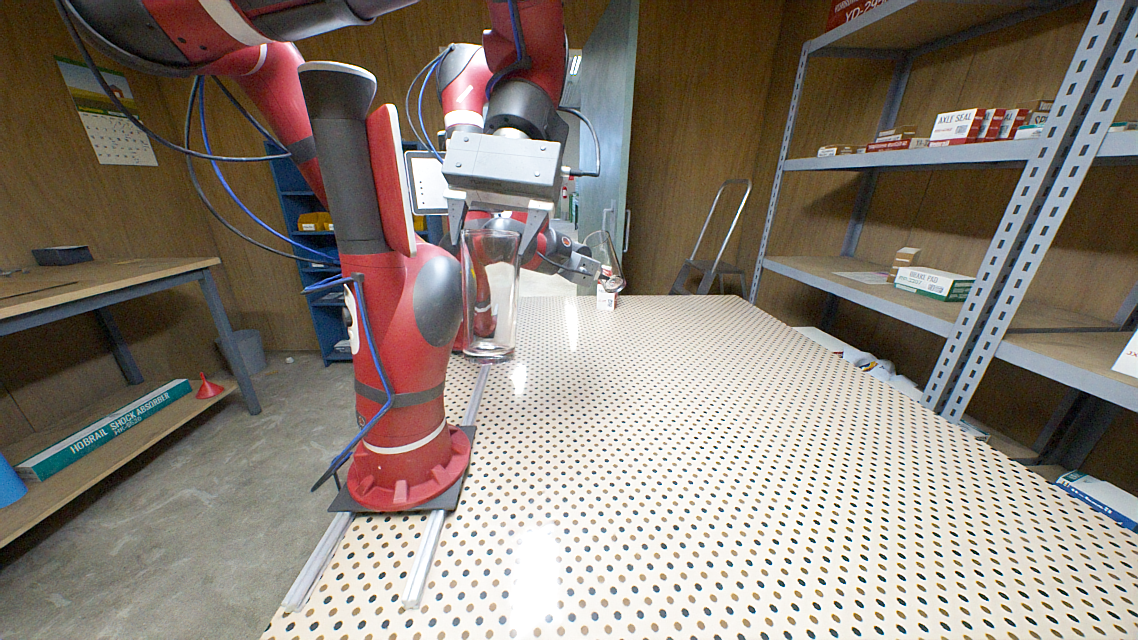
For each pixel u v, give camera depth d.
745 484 0.622
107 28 0.319
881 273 1.350
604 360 1.056
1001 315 0.773
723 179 2.438
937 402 0.906
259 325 2.682
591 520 0.555
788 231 2.091
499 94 0.399
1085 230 0.929
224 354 2.324
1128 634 0.408
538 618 0.429
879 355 1.527
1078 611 0.432
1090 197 0.919
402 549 0.509
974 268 1.180
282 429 1.890
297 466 1.645
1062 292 0.974
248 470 1.619
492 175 0.376
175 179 2.175
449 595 0.452
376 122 0.379
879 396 0.881
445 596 0.451
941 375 0.894
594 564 0.490
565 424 0.776
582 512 0.568
